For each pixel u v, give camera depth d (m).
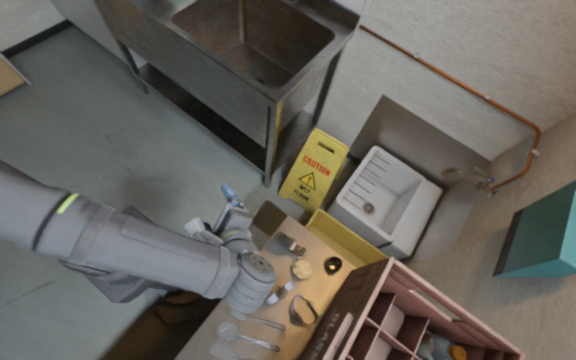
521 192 0.946
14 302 1.410
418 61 1.165
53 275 1.482
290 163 1.942
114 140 1.869
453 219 1.274
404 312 0.749
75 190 1.693
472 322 0.532
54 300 1.433
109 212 0.338
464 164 1.419
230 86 1.150
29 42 2.111
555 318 0.564
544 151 0.982
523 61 0.960
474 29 0.983
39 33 2.129
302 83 1.105
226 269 0.375
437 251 1.209
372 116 1.582
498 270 0.739
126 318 1.433
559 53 0.886
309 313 0.741
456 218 1.253
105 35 1.838
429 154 1.518
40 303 1.421
